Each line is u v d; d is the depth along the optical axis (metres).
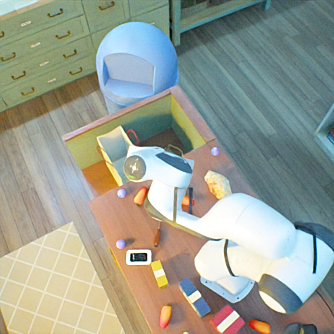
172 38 3.109
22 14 2.179
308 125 2.740
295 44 3.132
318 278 0.721
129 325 2.130
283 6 3.364
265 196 2.484
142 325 2.128
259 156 2.628
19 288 2.240
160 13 2.747
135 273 1.374
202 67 3.032
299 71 2.988
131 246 1.423
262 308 1.302
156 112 1.849
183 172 0.914
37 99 2.927
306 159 2.607
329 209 2.426
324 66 3.009
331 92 2.880
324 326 1.265
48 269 2.292
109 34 1.831
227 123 2.767
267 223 0.717
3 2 2.141
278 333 1.261
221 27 3.248
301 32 3.199
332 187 2.500
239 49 3.117
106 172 1.933
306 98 2.858
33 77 2.638
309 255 0.724
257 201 0.772
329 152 2.580
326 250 0.732
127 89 1.910
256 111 2.811
